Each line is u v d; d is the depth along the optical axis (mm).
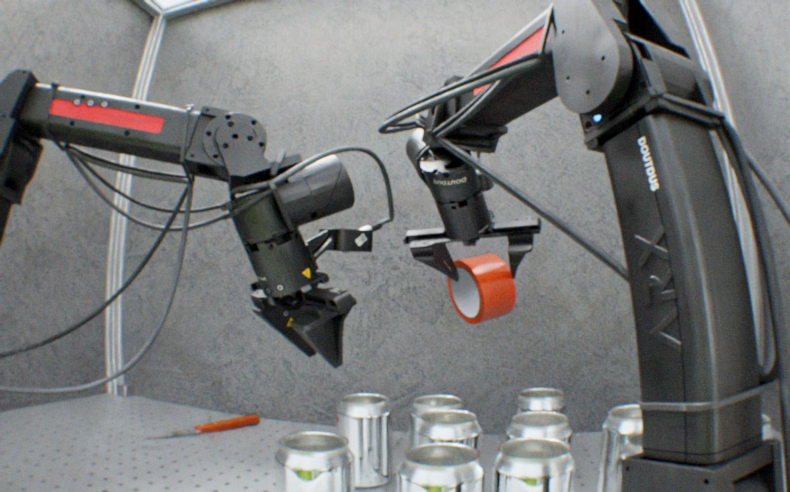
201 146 397
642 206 212
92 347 799
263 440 640
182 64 940
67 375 720
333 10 875
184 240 439
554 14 255
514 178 746
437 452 348
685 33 717
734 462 149
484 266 604
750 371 173
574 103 241
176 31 967
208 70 918
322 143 827
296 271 424
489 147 496
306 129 839
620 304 680
